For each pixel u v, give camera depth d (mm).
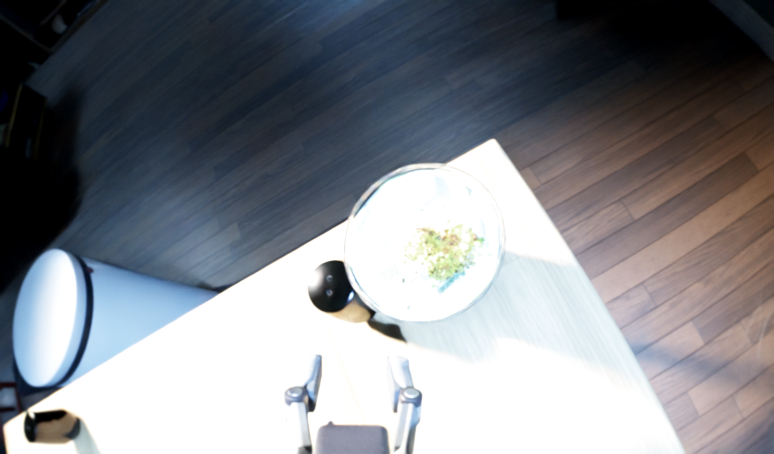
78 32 2931
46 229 2053
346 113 1525
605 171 1140
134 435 381
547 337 290
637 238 1052
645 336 967
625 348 269
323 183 1453
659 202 1059
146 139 1925
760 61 1055
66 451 409
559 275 301
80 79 2530
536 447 267
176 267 1567
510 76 1347
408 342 323
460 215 221
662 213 1047
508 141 1273
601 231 1093
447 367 307
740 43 1098
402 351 322
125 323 853
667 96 1141
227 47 1941
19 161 2075
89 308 765
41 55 2997
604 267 1060
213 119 1780
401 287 219
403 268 210
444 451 287
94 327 769
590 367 273
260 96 1721
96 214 1888
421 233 216
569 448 259
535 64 1331
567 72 1282
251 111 1708
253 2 2010
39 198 2206
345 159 1456
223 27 2023
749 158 994
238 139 1677
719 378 863
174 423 369
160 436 370
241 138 1673
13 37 2634
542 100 1280
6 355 1875
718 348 887
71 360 721
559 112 1247
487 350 301
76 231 1915
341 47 1656
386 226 234
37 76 3011
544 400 276
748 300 892
